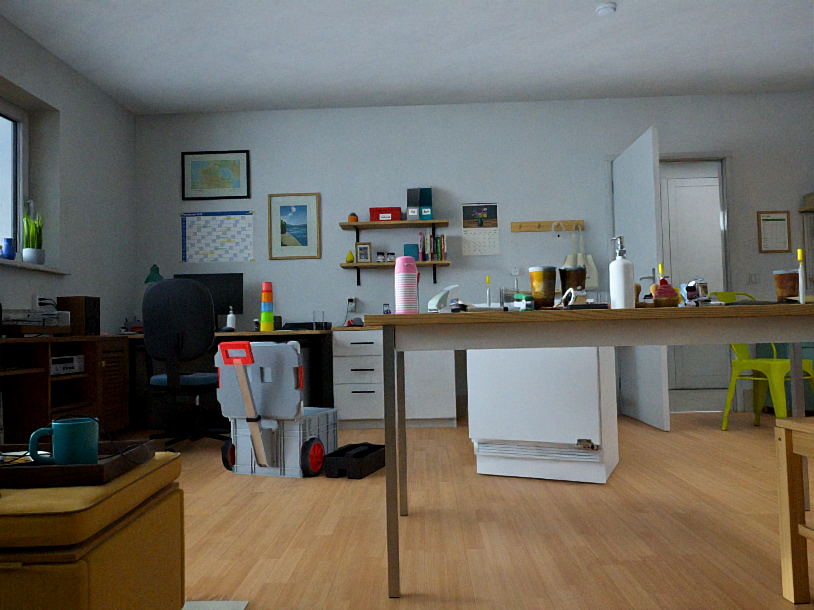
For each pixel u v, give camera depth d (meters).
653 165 4.209
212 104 5.065
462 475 3.029
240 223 5.192
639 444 3.721
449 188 5.149
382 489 2.795
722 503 2.457
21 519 1.003
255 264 5.175
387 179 5.169
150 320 3.725
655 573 1.777
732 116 5.099
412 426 4.574
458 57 4.302
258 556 1.988
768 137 5.082
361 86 4.766
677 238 6.907
